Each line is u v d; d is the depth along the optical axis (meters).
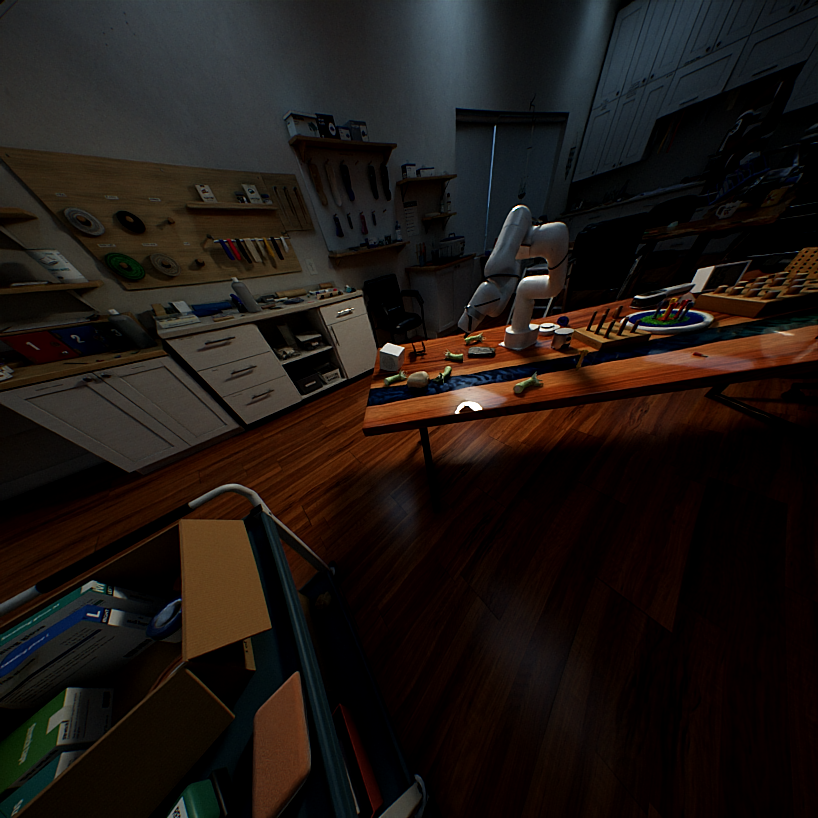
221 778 0.374
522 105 3.541
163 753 0.347
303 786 0.369
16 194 1.528
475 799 0.718
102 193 1.650
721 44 3.689
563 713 0.793
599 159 4.694
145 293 1.873
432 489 1.149
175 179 1.784
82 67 1.530
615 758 0.741
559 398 0.771
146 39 1.614
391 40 2.336
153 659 0.493
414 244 3.123
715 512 1.174
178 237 1.862
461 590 1.018
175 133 1.749
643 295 1.207
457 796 0.724
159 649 0.502
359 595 1.058
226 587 0.457
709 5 3.654
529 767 0.740
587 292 3.970
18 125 1.479
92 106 1.572
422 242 3.195
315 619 0.893
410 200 2.892
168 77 1.685
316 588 0.962
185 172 1.800
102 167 1.626
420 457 1.617
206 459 1.939
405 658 0.904
